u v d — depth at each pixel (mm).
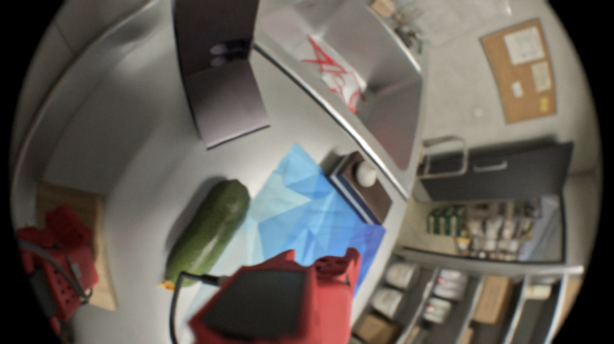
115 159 127
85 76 74
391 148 499
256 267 60
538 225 1314
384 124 611
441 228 2037
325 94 285
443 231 2006
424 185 1746
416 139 439
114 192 124
